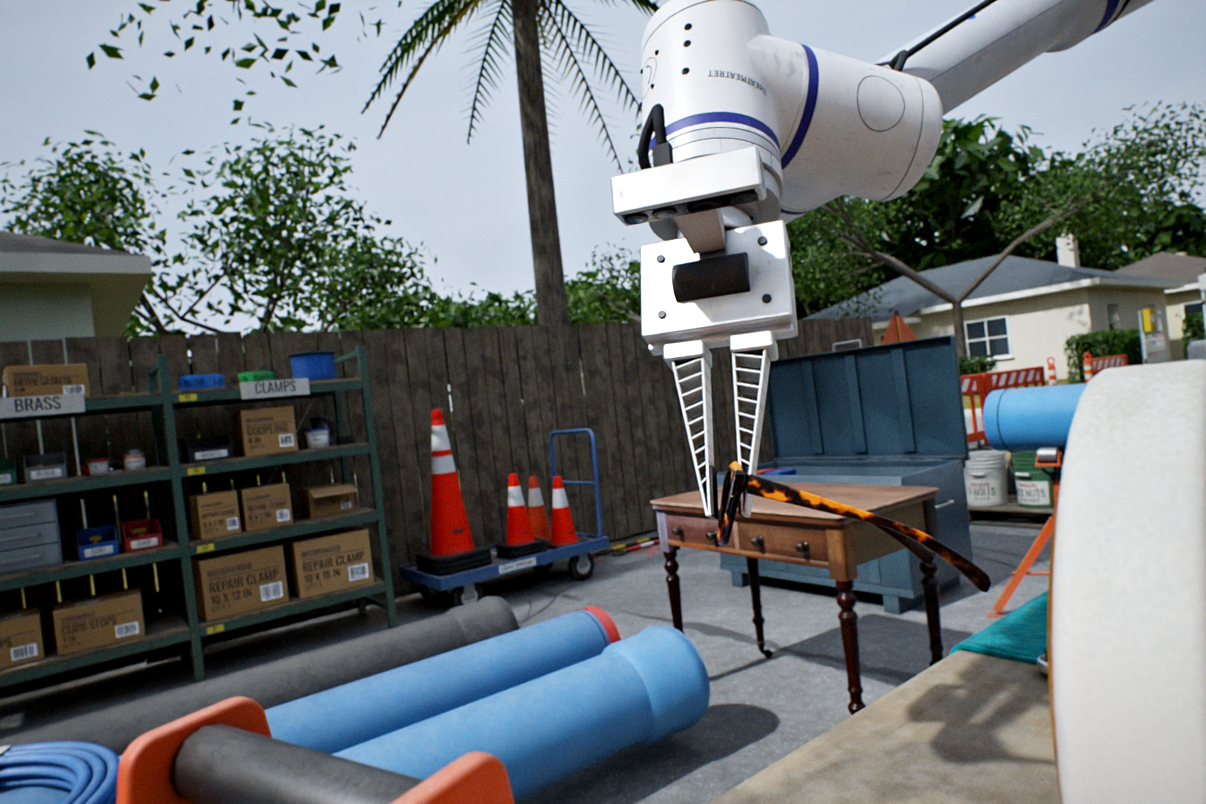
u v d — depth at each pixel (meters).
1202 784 0.151
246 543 3.598
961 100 0.758
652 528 6.093
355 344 4.651
